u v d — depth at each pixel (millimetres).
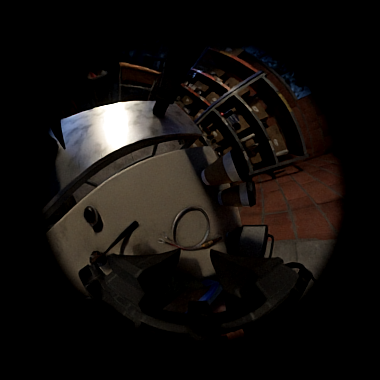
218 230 192
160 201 118
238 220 294
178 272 90
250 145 729
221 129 1033
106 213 55
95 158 57
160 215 113
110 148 84
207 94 567
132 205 88
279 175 527
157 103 126
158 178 122
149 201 106
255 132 664
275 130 325
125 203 81
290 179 323
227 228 224
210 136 956
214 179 152
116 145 95
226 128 964
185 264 111
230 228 237
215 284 116
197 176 179
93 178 337
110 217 59
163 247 100
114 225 60
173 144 1209
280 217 238
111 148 86
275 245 138
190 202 154
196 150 198
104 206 55
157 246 94
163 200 121
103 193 56
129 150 140
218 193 214
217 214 200
